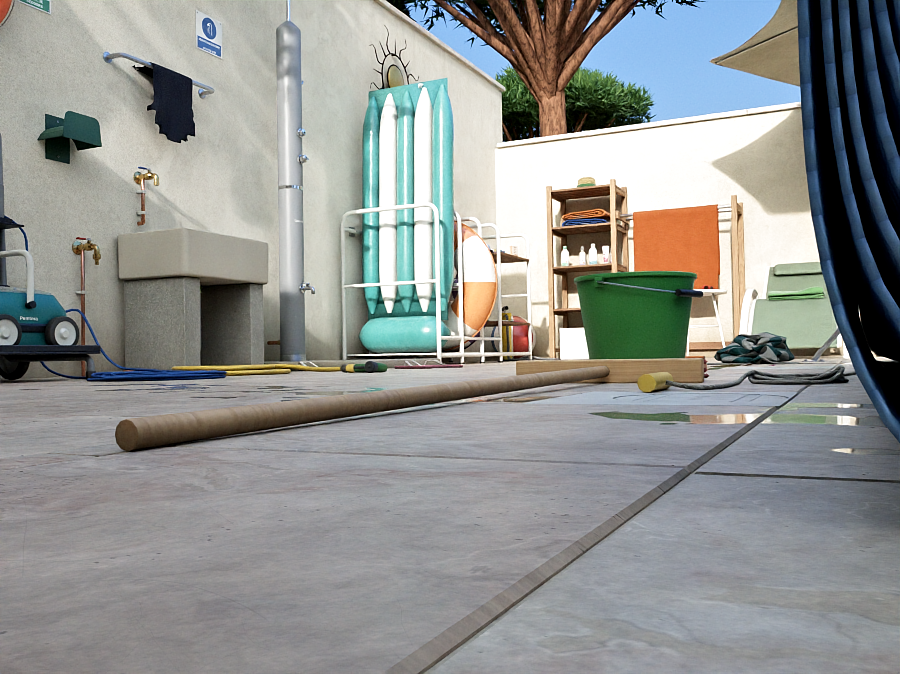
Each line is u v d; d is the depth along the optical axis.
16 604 0.236
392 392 0.968
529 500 0.387
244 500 0.402
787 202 6.889
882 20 0.303
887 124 0.301
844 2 0.307
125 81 3.980
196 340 3.780
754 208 7.000
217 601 0.236
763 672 0.177
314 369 3.526
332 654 0.192
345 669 0.183
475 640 0.201
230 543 0.309
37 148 3.542
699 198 7.195
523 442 0.639
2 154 3.396
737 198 7.060
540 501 0.384
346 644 0.199
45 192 3.571
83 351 2.975
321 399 0.843
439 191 5.454
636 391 1.408
